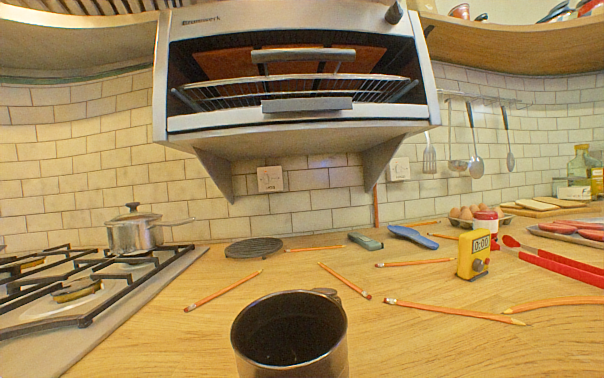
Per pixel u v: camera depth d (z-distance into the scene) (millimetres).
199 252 570
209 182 687
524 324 175
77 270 391
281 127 358
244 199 699
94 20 478
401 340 199
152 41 581
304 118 350
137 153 660
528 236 411
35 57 563
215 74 470
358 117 360
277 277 402
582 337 166
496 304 216
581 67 790
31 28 477
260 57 296
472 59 711
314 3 348
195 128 335
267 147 509
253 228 703
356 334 222
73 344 197
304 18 347
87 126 637
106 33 502
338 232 719
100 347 199
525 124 811
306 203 717
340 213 729
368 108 359
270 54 295
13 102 610
